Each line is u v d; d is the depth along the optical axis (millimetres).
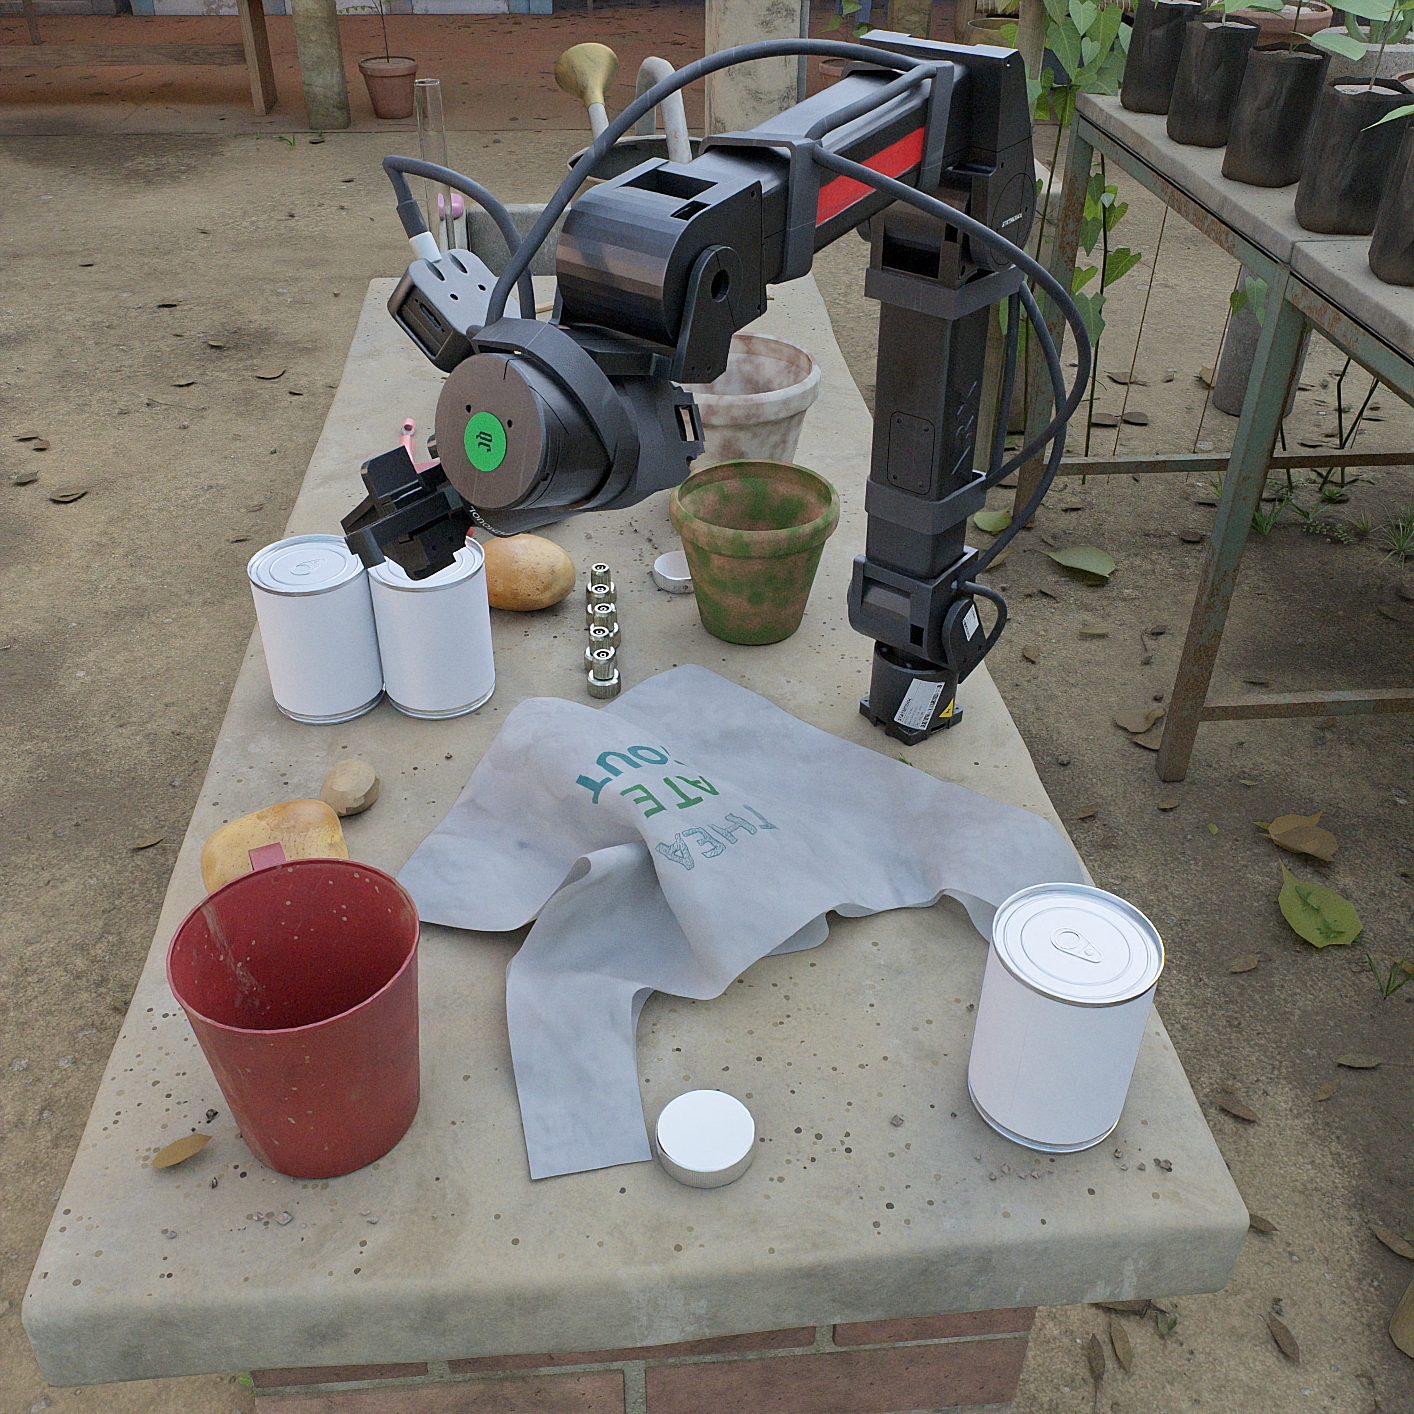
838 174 639
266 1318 639
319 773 949
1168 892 1801
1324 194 1556
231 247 3987
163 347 3338
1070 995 643
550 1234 660
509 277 577
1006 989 661
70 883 1796
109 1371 649
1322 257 1511
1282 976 1681
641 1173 689
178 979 640
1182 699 1905
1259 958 1705
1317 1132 1496
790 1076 739
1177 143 1924
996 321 2476
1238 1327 1313
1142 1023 664
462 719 1002
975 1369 872
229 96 5561
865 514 1268
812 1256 654
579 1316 654
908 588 891
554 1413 858
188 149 4880
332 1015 744
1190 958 1704
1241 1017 1626
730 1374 851
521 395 544
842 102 669
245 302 3610
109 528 2594
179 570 2465
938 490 849
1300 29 1962
